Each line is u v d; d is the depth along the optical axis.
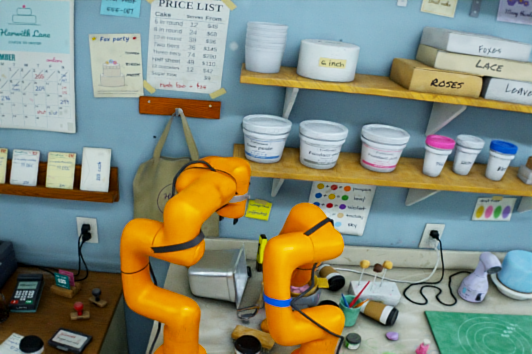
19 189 1.379
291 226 1.019
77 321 1.356
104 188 1.411
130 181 1.464
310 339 0.942
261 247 1.482
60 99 1.320
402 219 1.555
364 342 1.246
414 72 1.113
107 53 1.266
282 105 1.354
